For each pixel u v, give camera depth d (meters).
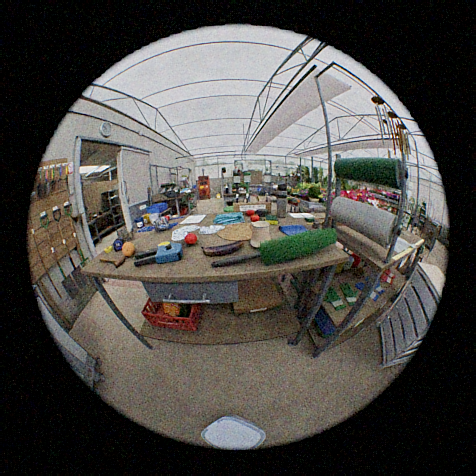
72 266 0.794
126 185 1.962
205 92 2.344
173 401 0.354
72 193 0.769
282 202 0.897
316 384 0.436
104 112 0.793
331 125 3.687
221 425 0.183
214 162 8.410
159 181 3.609
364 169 0.353
